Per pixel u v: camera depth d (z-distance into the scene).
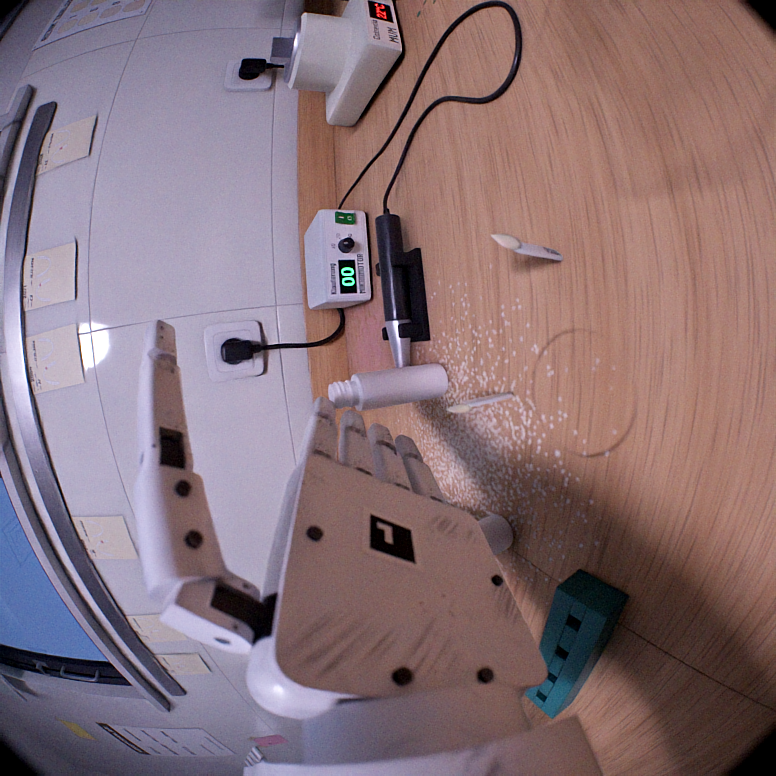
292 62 0.216
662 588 0.089
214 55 0.317
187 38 0.281
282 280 0.450
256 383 0.456
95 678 0.341
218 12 0.282
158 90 0.297
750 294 0.056
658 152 0.072
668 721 0.052
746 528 0.057
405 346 0.269
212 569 0.055
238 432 0.454
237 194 0.400
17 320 0.263
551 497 0.159
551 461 0.159
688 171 0.064
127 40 0.224
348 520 0.088
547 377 0.156
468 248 0.199
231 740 0.497
